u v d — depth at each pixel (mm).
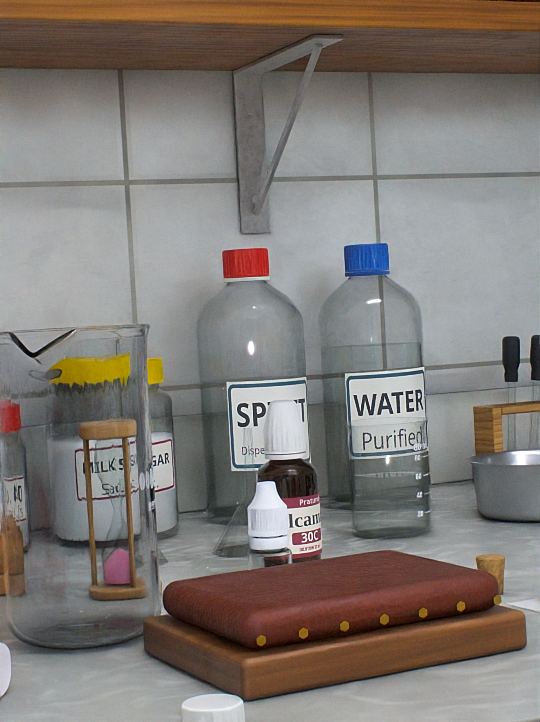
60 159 1040
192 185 1079
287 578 615
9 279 1027
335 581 603
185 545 918
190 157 1078
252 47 993
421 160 1152
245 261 1000
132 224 1061
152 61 1026
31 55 976
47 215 1037
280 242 1106
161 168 1069
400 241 1146
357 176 1131
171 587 620
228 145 1089
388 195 1141
